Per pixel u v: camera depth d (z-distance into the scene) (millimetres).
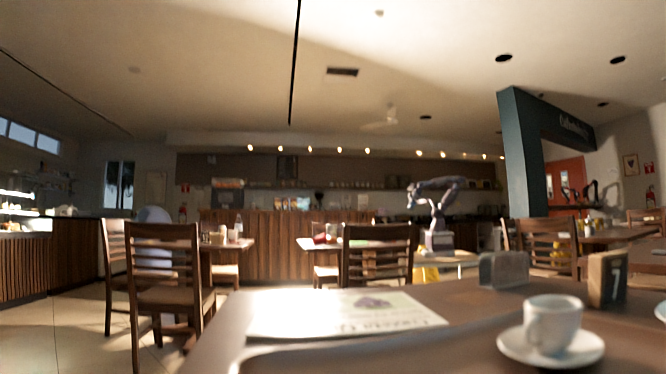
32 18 1737
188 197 5977
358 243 1933
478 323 332
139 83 3362
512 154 3500
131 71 3024
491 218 6309
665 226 1772
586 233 1484
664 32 1716
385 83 3695
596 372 178
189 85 3577
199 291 1394
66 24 1964
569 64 2749
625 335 214
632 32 1899
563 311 212
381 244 1927
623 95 3240
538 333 226
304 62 3176
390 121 4292
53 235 2326
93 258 3046
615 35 2029
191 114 4626
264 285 3793
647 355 170
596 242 1315
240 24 2429
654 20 1627
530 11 2029
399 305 484
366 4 2204
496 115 4652
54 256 2313
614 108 3755
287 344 339
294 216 3960
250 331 363
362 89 3891
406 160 6860
